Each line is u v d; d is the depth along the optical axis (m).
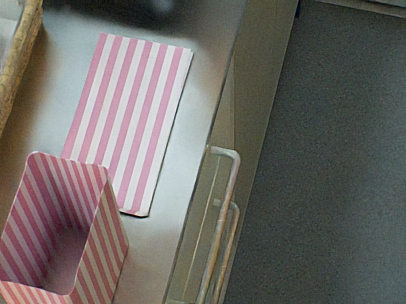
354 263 2.123
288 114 2.261
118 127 1.244
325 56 2.316
